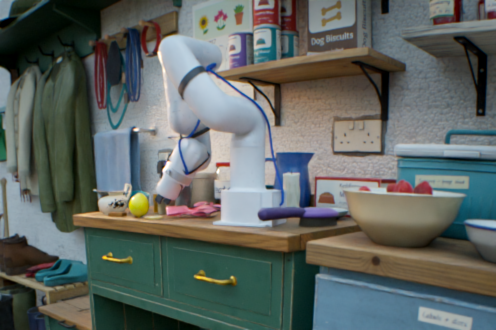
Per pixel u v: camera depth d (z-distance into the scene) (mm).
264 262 997
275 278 990
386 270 739
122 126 2018
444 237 899
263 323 1044
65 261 2361
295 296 982
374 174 1267
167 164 1188
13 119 2443
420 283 727
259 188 1063
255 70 1208
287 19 1228
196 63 950
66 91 1987
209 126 974
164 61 989
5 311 2085
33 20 1976
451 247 788
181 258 1184
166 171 1177
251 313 1062
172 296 1250
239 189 1061
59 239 2666
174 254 1200
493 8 768
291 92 1385
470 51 933
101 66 1919
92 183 2168
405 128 1166
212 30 1517
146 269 1299
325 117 1327
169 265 1229
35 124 2203
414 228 739
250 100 991
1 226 3274
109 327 1633
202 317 1187
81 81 2024
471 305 656
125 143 1877
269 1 1159
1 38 2199
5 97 2811
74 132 2070
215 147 1665
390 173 1232
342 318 827
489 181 803
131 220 1256
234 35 1253
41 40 2312
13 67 2572
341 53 1022
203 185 1542
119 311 1647
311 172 1412
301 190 1294
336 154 1332
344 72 1187
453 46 929
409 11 1062
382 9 1104
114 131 1914
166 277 1254
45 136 2201
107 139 1953
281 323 1010
